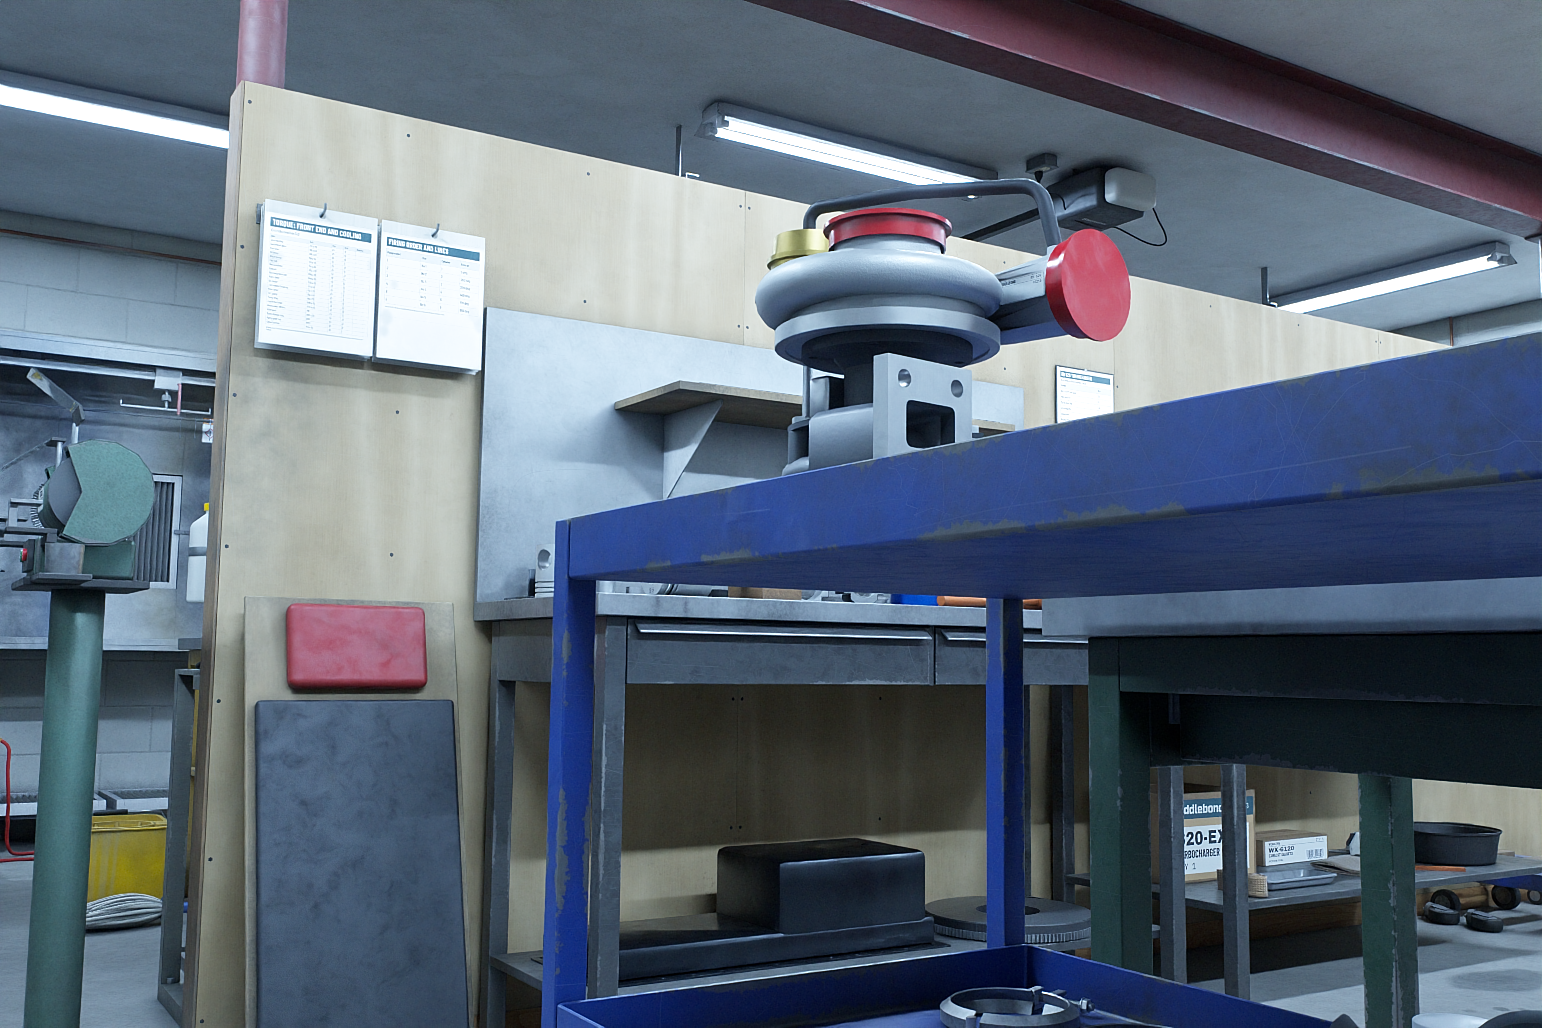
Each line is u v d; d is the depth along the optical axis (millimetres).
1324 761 1175
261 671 2577
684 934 2705
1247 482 523
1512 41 4306
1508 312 7421
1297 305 7165
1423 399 465
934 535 678
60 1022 2453
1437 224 6083
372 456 2823
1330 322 4520
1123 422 578
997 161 5387
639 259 3185
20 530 2336
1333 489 492
